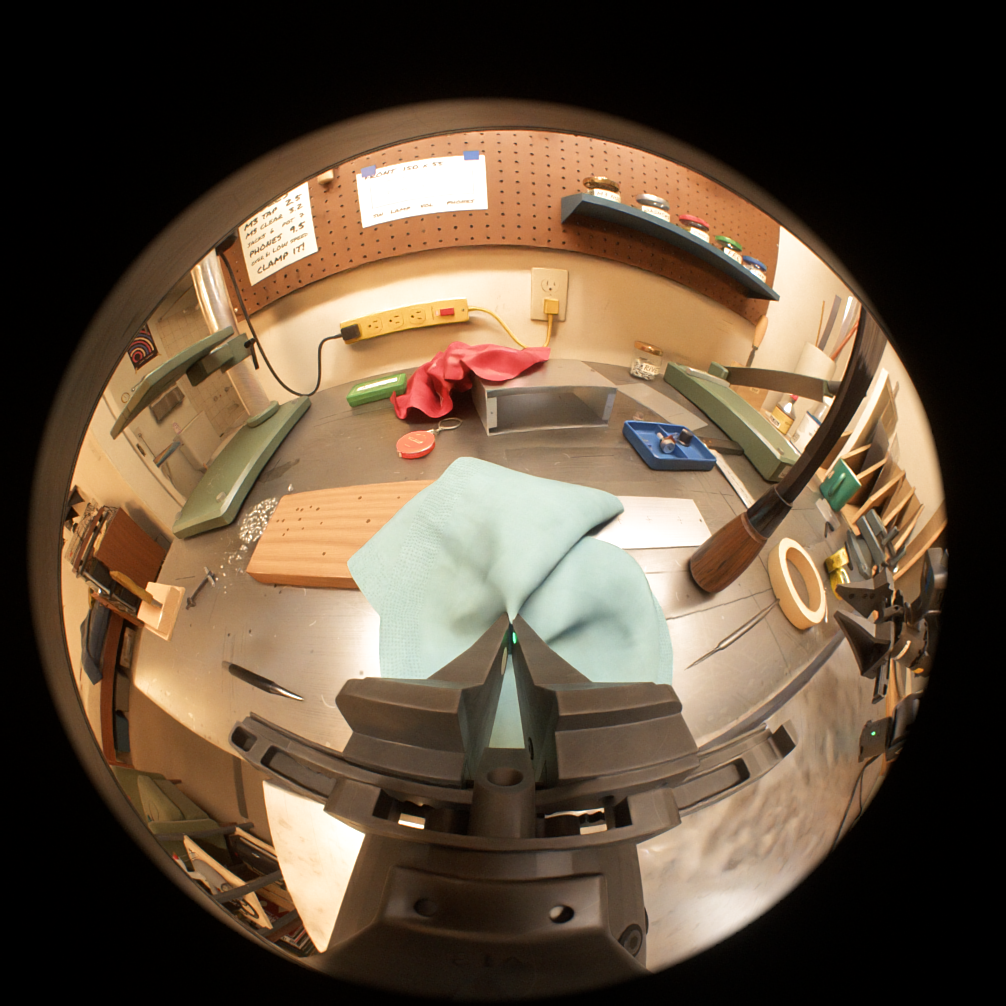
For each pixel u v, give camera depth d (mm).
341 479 242
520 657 88
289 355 341
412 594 149
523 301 336
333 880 58
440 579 148
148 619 124
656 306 306
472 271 279
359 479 239
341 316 310
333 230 141
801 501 216
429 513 154
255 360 229
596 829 94
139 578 444
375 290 283
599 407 279
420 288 298
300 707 126
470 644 146
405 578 151
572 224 176
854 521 179
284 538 179
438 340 396
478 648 86
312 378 404
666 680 127
